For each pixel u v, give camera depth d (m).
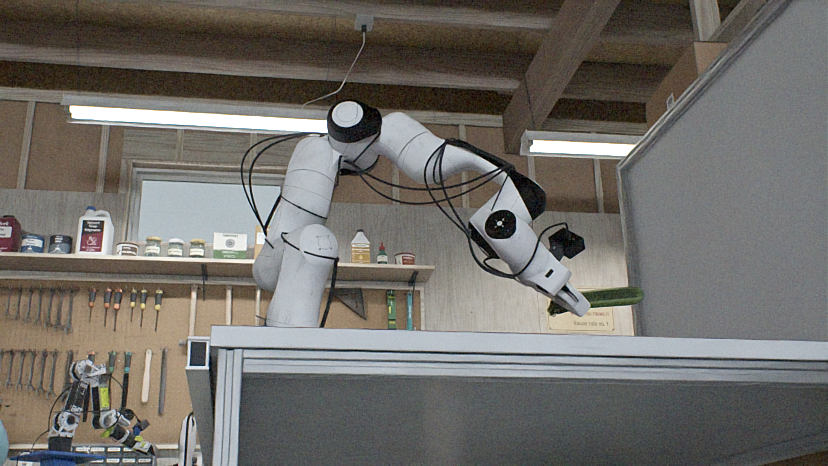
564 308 2.068
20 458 3.750
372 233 5.204
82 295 4.816
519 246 1.881
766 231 2.288
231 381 1.180
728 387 1.492
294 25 5.079
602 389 1.490
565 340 1.258
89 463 4.385
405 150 2.058
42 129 5.151
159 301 4.813
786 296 2.193
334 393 1.482
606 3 4.103
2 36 4.935
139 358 4.745
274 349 1.198
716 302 2.511
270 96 5.481
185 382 4.736
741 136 2.424
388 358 1.218
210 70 5.053
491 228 1.887
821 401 1.625
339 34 5.169
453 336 1.233
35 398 4.601
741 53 2.443
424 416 1.703
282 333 1.196
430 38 5.223
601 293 2.057
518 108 5.250
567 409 1.659
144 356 4.776
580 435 1.960
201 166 5.218
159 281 4.896
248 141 5.293
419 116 5.515
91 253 4.720
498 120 5.585
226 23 5.051
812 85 2.130
